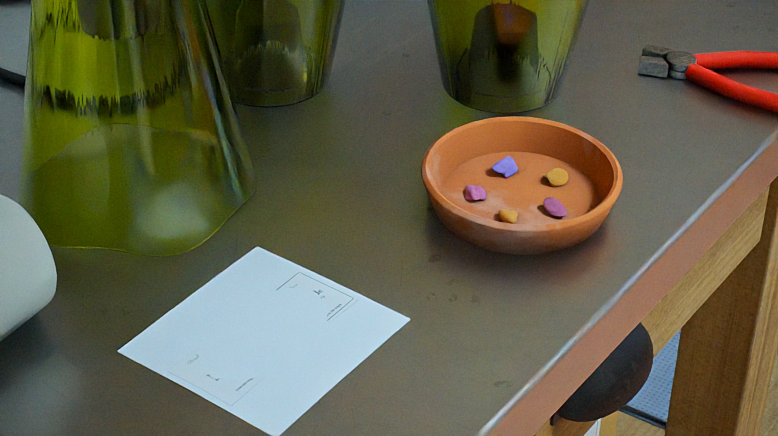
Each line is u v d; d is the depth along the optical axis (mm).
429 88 950
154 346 752
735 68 974
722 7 1039
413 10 1031
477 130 877
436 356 749
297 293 785
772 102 926
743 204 906
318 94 943
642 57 963
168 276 797
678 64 956
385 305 780
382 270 803
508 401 724
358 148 896
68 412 714
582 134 869
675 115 928
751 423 1241
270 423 709
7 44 988
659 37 1005
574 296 787
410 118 922
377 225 835
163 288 789
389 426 709
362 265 806
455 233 826
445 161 864
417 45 993
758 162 901
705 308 1170
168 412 715
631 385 893
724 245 1035
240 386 729
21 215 731
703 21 1023
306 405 719
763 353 1192
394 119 921
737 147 901
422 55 983
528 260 811
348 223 836
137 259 808
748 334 1157
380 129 912
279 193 858
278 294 784
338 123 917
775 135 913
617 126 918
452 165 869
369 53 984
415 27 1012
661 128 916
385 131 911
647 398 1734
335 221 837
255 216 840
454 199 847
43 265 731
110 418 711
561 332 764
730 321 1162
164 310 775
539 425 760
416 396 726
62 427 706
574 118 924
